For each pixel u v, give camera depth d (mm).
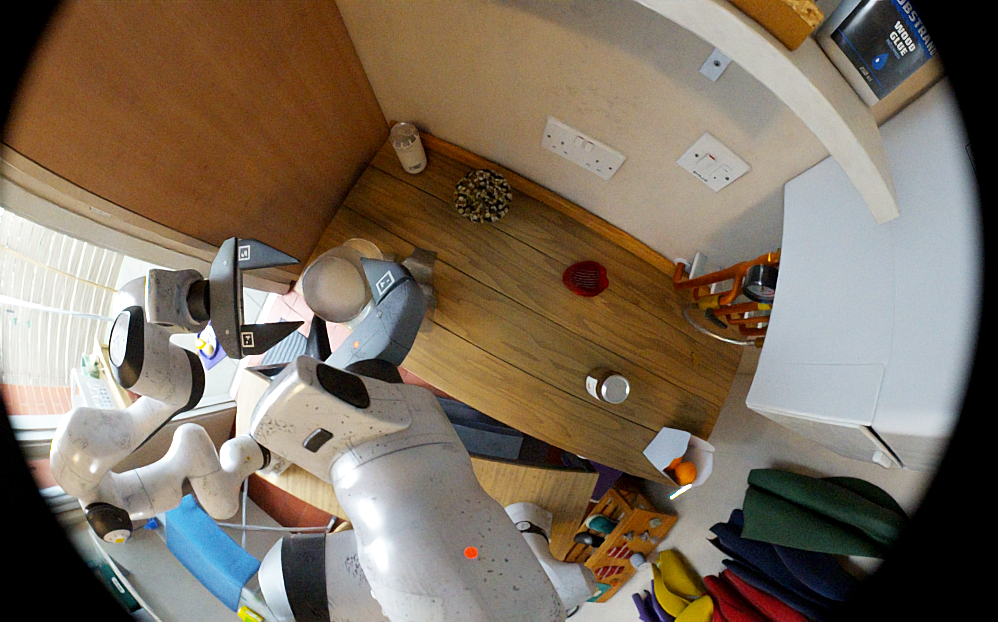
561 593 324
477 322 668
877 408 60
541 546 497
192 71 223
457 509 109
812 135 184
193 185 322
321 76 466
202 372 309
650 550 824
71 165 97
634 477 1300
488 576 79
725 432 974
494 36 352
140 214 242
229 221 432
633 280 686
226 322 280
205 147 314
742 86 213
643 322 665
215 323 275
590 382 600
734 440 890
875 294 95
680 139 345
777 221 328
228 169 380
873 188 59
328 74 479
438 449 139
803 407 135
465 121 600
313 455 126
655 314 668
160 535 393
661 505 1034
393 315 220
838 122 59
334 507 676
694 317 665
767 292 324
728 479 777
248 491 1239
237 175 406
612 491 1144
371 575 81
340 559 113
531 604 69
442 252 702
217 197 382
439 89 532
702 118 290
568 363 648
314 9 344
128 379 167
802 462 481
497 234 710
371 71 560
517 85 430
